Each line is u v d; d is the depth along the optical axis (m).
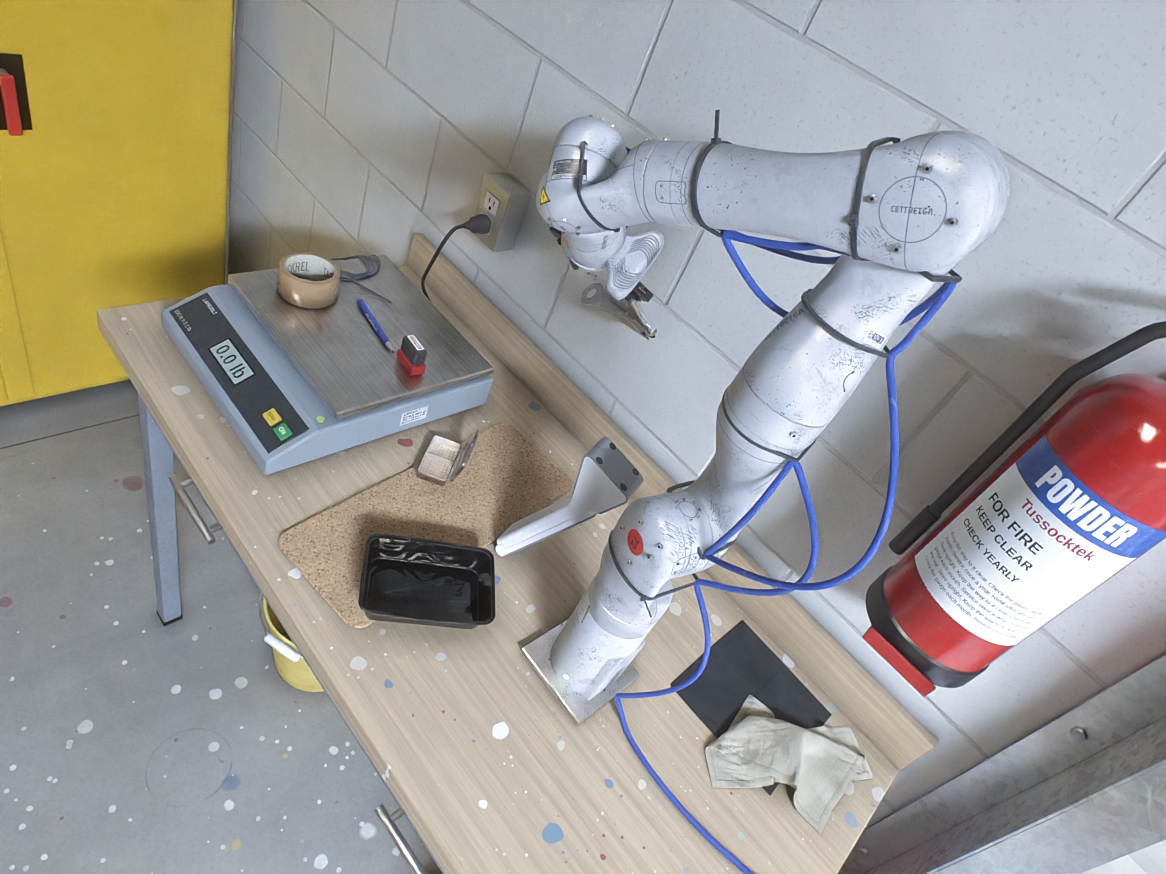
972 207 0.435
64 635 1.548
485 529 1.047
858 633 1.012
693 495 0.756
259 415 0.990
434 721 0.819
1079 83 0.668
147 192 1.715
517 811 0.779
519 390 1.320
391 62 1.369
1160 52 0.621
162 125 1.634
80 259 1.712
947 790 0.977
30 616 1.550
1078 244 0.706
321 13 1.483
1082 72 0.664
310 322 1.107
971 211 0.436
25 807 1.307
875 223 0.470
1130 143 0.655
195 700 1.553
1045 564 0.656
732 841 0.842
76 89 1.466
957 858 0.898
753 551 1.101
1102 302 0.705
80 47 1.421
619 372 1.188
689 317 1.059
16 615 1.540
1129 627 0.770
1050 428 0.659
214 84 1.651
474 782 0.785
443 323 1.231
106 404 2.026
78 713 1.451
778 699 1.018
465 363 1.173
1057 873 0.810
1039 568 0.660
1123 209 0.673
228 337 1.061
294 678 1.609
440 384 1.115
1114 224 0.681
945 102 0.751
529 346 1.295
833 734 1.006
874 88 0.795
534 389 1.317
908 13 0.750
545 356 1.290
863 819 0.926
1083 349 0.728
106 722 1.458
